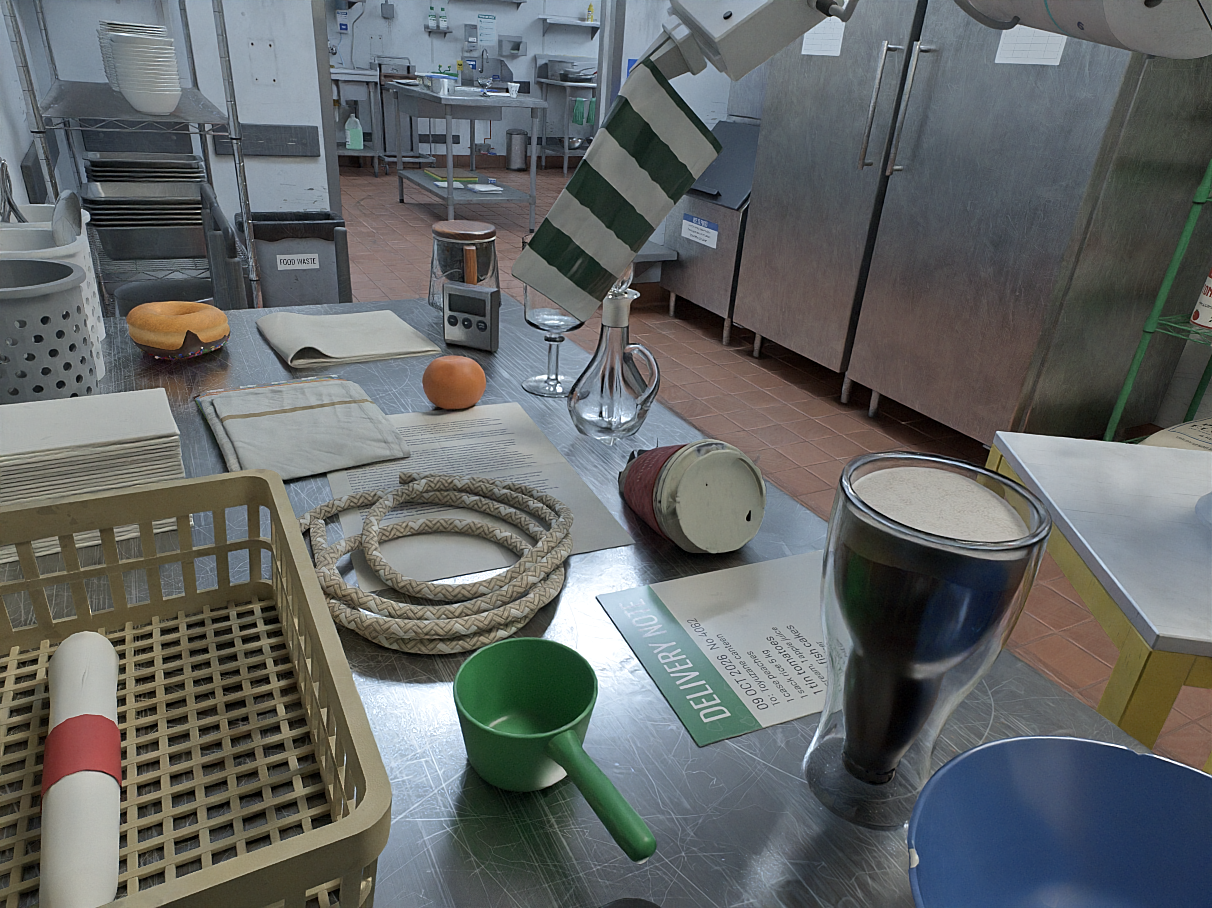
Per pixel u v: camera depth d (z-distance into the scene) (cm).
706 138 61.5
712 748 46.2
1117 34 49.7
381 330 106.3
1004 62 247.8
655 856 39.9
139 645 50.4
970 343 271.6
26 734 43.9
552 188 815.6
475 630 51.6
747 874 39.3
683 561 63.1
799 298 340.3
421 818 40.9
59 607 53.8
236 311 110.9
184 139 325.4
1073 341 259.4
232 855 38.6
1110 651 204.6
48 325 69.8
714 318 444.0
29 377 70.3
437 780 43.1
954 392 279.9
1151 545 77.5
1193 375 293.5
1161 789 38.2
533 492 69.0
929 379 288.2
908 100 273.8
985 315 265.2
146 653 50.4
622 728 47.1
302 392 83.4
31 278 75.5
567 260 61.9
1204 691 193.9
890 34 282.1
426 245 555.3
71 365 72.5
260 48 326.4
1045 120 239.4
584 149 907.0
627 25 389.0
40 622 49.9
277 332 100.9
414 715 47.0
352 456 73.2
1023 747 38.8
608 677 50.9
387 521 65.4
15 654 49.2
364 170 835.3
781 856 40.4
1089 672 197.0
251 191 345.2
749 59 54.9
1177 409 299.7
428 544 62.8
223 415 77.2
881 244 298.2
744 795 43.5
